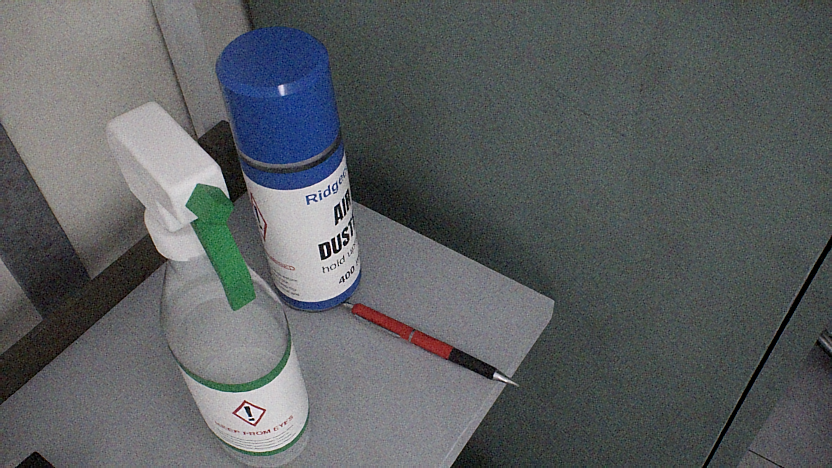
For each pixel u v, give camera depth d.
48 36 0.517
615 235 0.569
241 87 0.428
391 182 0.686
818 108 0.419
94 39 0.546
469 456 0.984
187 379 0.445
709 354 0.597
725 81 0.438
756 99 0.435
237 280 0.357
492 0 0.493
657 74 0.460
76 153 0.573
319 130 0.457
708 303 0.561
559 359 0.720
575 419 0.775
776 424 1.963
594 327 0.657
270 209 0.495
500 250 0.661
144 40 0.582
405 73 0.583
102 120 0.580
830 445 1.927
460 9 0.512
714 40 0.426
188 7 0.580
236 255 0.352
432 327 0.568
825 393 2.017
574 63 0.488
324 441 0.512
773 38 0.407
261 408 0.443
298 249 0.520
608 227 0.567
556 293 0.656
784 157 0.449
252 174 0.477
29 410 0.531
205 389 0.434
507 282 0.594
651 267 0.570
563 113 0.520
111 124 0.337
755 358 0.571
